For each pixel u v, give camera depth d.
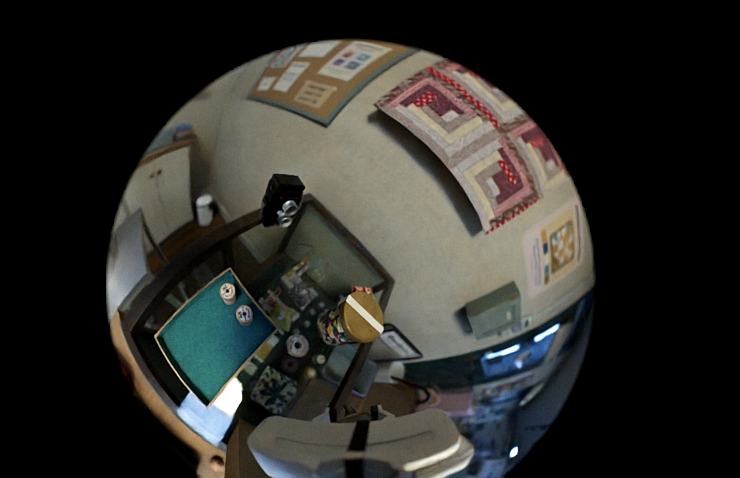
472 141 0.163
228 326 0.206
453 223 0.420
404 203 0.464
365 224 0.587
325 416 0.128
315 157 0.455
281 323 0.457
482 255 0.421
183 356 0.114
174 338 0.112
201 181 0.671
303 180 0.549
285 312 0.479
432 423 0.080
